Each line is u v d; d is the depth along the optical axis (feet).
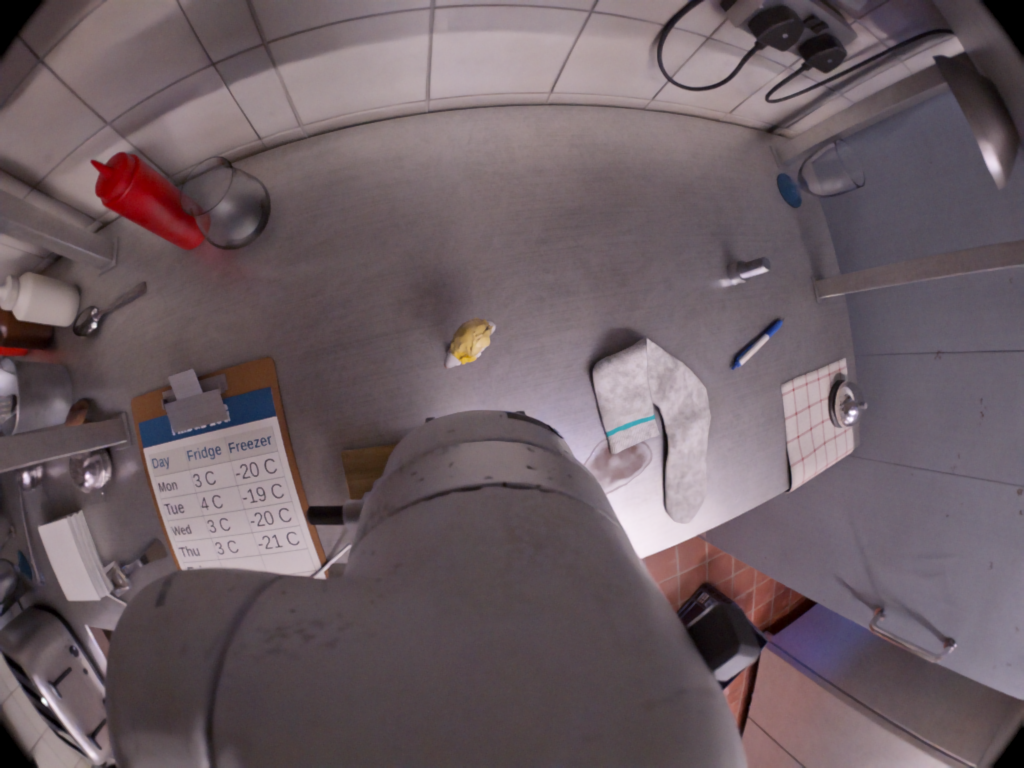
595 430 1.477
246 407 1.221
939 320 1.280
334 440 1.299
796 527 2.762
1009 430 0.809
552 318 1.435
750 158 1.626
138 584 1.101
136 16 0.271
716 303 1.575
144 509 1.127
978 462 1.048
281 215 1.231
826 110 1.324
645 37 0.992
